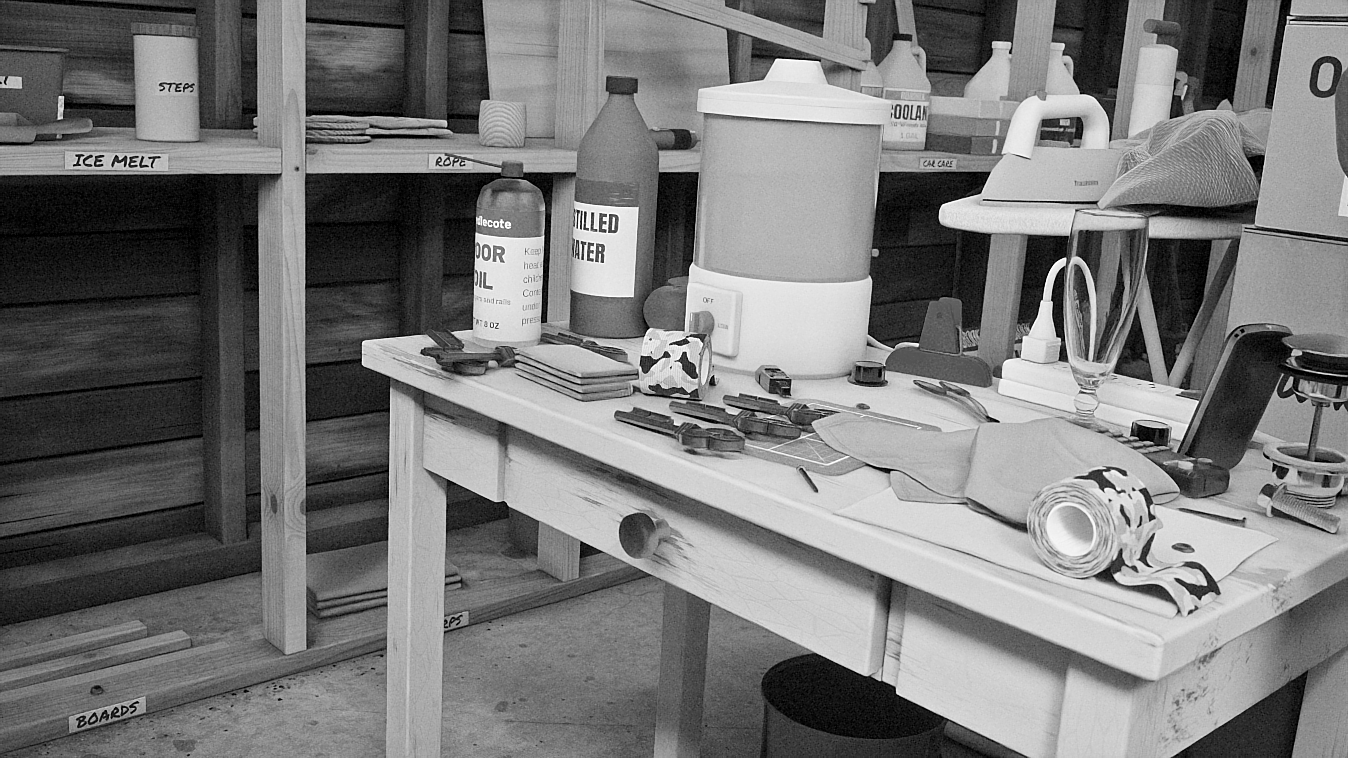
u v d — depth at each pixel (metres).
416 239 2.721
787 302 1.175
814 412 1.017
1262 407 0.953
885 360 1.309
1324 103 1.544
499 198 1.217
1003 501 0.823
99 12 2.271
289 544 2.123
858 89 2.832
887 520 0.820
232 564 2.556
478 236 1.237
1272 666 0.867
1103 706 0.718
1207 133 1.658
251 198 2.529
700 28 3.000
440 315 2.766
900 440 0.983
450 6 2.738
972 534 0.804
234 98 2.370
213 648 2.213
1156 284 4.982
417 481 1.251
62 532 2.416
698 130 3.003
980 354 3.507
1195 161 1.635
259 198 2.051
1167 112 2.041
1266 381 0.940
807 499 0.856
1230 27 5.062
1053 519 0.750
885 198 3.842
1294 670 0.898
